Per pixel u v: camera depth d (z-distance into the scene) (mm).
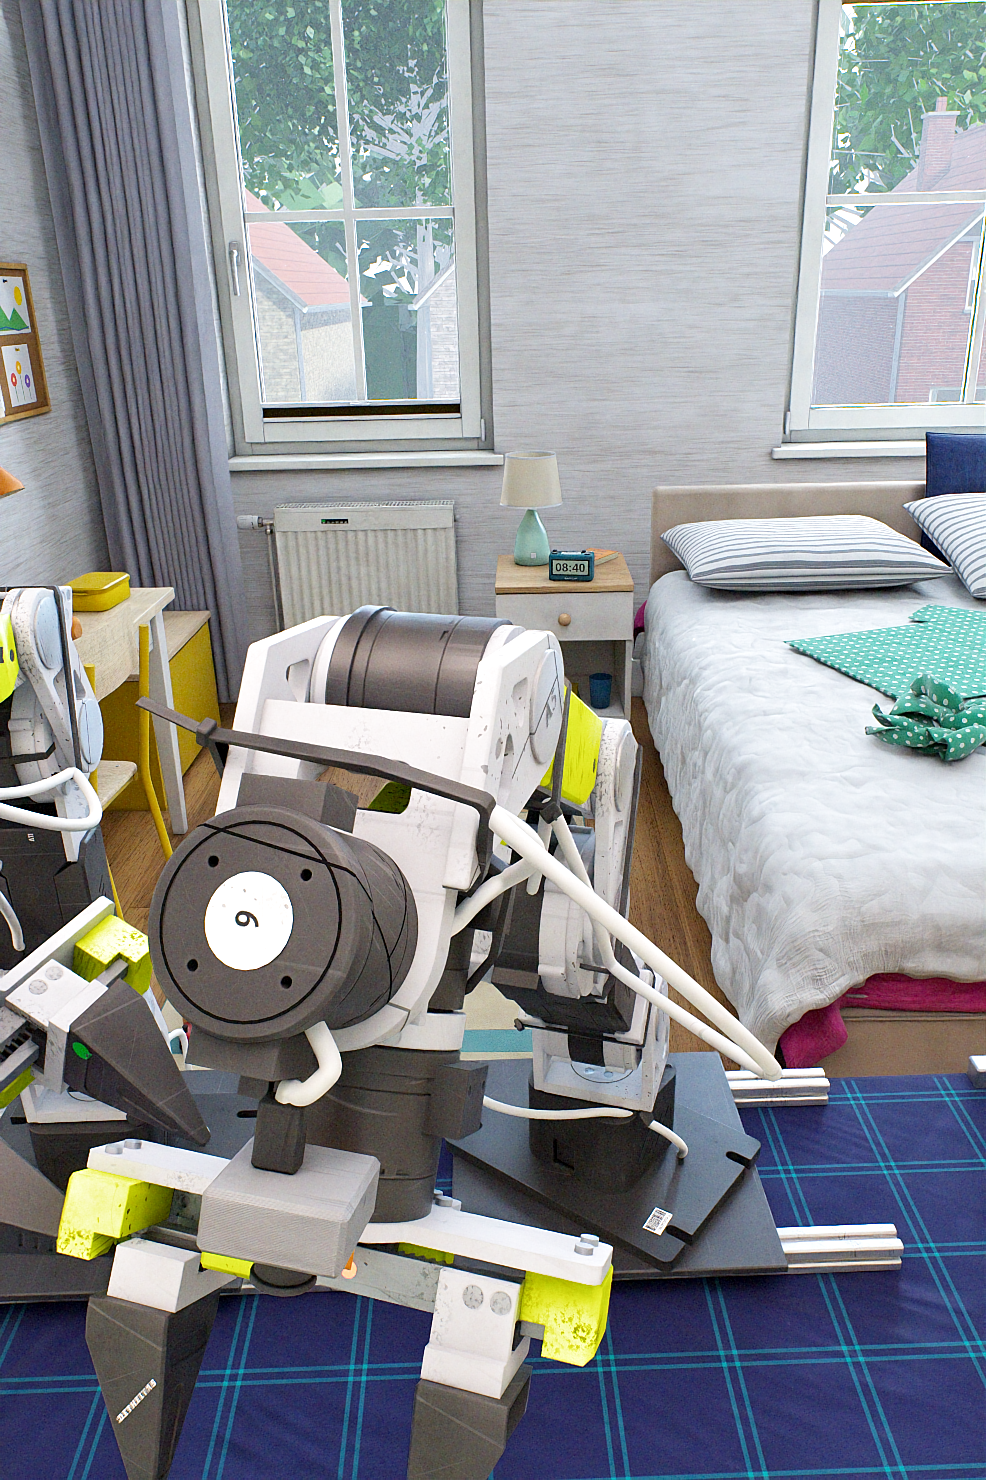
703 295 3502
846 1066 1694
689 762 2443
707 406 3629
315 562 3731
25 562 3215
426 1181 330
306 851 267
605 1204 709
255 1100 809
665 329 3542
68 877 630
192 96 3398
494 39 3251
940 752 1909
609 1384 632
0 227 3092
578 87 3293
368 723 319
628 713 3356
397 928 287
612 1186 714
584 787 453
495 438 3683
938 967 1574
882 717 2006
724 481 3719
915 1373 633
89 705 620
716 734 2214
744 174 3370
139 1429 322
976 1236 722
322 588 3759
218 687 3799
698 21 3222
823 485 3358
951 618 2691
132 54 3092
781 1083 834
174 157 3198
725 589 2939
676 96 3296
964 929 1557
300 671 356
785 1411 614
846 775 1884
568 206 3414
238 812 274
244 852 271
